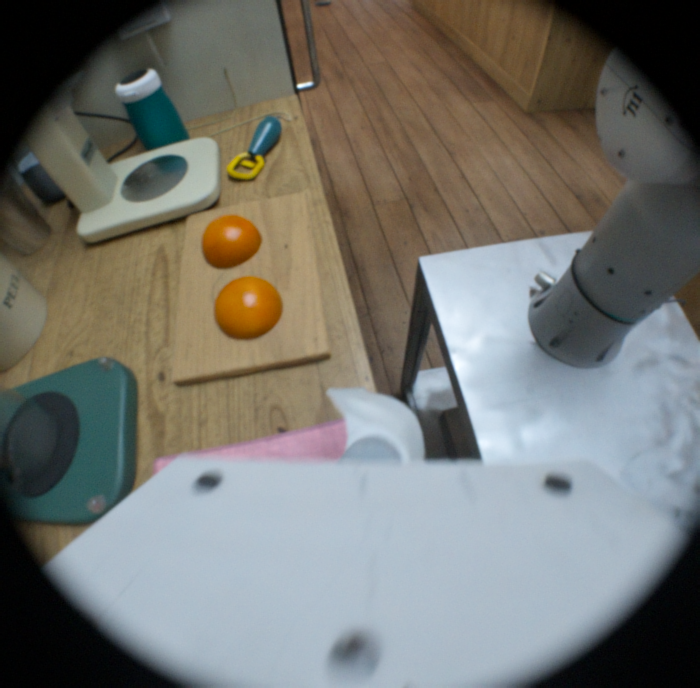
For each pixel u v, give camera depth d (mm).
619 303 379
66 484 289
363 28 2841
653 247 303
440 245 1567
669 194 278
